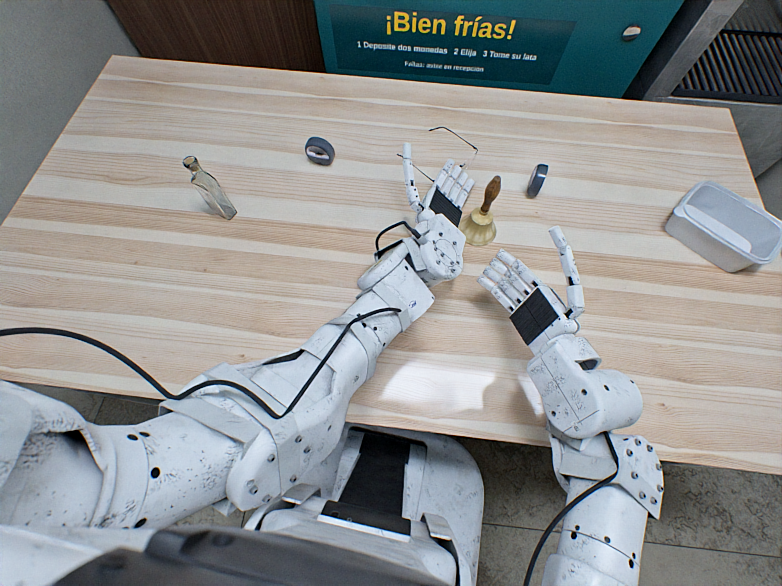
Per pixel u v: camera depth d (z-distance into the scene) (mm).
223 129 873
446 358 655
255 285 709
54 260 727
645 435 606
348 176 820
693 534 1155
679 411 622
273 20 1274
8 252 733
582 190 810
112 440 253
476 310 693
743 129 1137
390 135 871
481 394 630
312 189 804
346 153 847
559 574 368
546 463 1233
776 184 1355
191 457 289
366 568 118
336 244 748
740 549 1140
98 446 231
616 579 352
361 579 112
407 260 563
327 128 878
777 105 1058
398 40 974
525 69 1011
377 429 917
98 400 1301
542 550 1134
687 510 1182
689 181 823
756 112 1081
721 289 716
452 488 866
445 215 664
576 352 474
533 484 1208
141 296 698
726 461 592
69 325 673
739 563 1126
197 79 942
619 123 894
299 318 683
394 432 915
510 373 646
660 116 905
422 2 886
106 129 870
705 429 611
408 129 879
